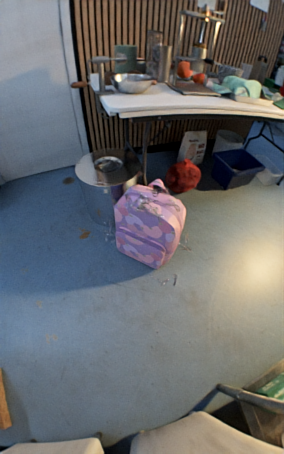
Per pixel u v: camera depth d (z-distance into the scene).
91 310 0.869
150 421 0.589
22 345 0.743
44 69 0.879
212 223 1.215
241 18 0.798
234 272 1.007
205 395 0.650
